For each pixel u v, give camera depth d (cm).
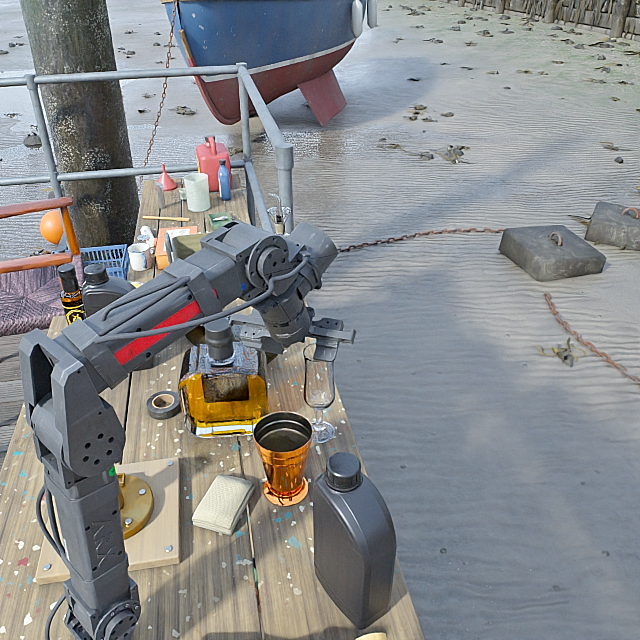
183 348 128.7
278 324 70.8
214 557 84.2
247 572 82.1
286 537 87.1
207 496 90.9
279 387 117.1
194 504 92.4
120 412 111.0
